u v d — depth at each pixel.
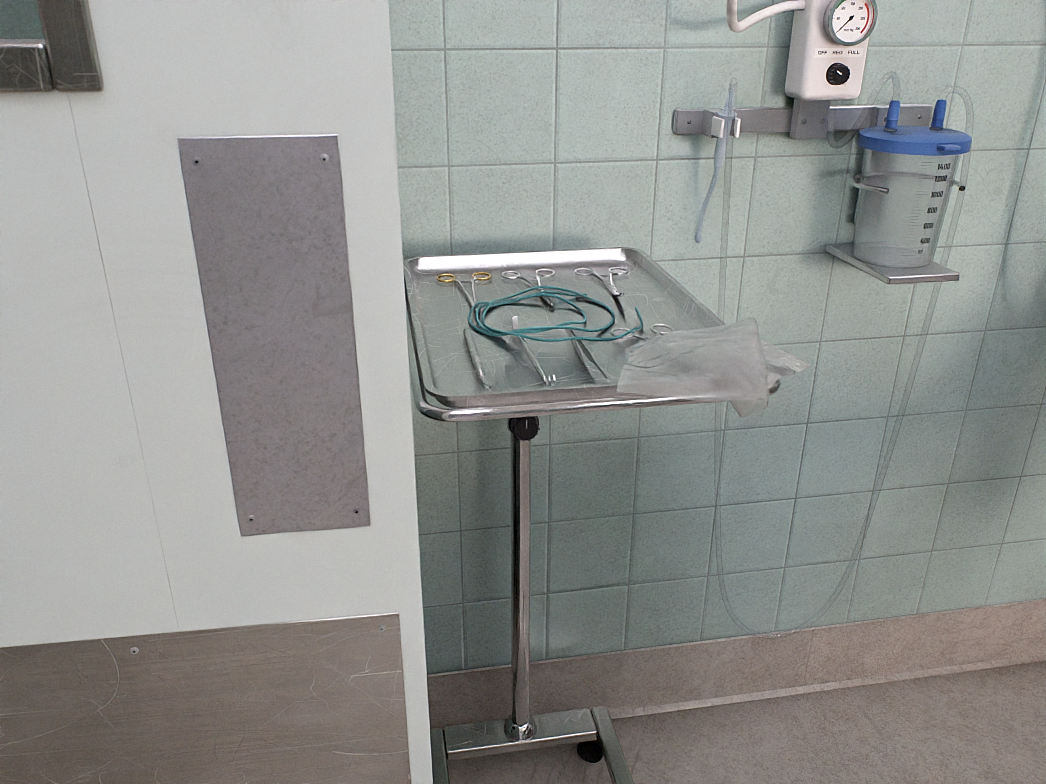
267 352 0.611
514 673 1.455
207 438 0.633
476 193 1.229
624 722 1.671
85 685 0.707
